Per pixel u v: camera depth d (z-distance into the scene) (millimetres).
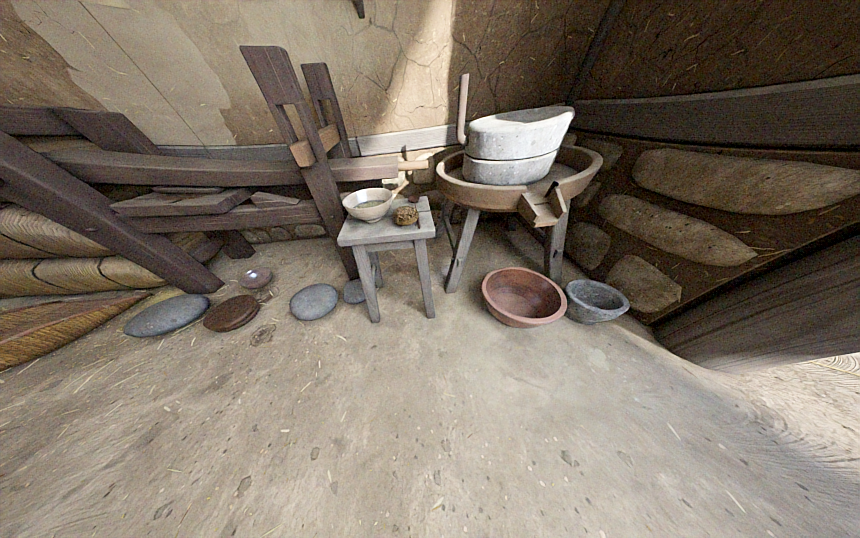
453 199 760
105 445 696
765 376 666
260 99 985
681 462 544
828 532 502
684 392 636
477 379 682
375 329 864
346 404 667
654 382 653
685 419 596
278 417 666
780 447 571
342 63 907
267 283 1132
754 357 609
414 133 1062
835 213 506
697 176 626
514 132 631
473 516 490
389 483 534
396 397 666
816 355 568
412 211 565
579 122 972
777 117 552
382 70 920
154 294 1178
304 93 967
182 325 965
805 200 517
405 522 493
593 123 909
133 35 904
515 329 802
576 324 798
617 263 830
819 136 518
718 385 649
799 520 507
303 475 565
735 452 560
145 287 1152
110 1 865
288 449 606
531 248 1162
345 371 745
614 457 545
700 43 671
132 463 652
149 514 576
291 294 1078
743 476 537
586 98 961
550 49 917
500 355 733
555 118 620
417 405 644
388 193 633
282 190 1052
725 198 586
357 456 575
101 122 911
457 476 531
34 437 749
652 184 707
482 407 626
